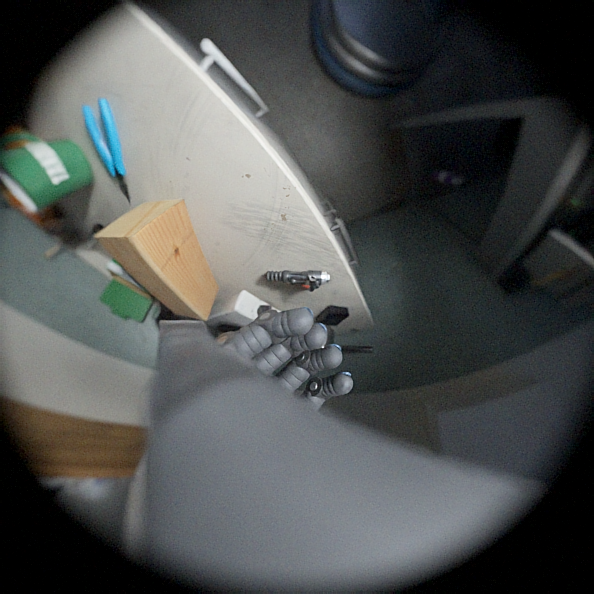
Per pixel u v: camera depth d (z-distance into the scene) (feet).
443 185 1.572
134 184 0.278
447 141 0.928
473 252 1.016
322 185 2.627
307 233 0.539
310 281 0.640
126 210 0.357
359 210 3.030
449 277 1.232
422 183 1.709
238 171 0.336
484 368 0.511
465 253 1.154
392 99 0.923
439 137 0.942
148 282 0.388
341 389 0.242
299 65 0.702
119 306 0.593
